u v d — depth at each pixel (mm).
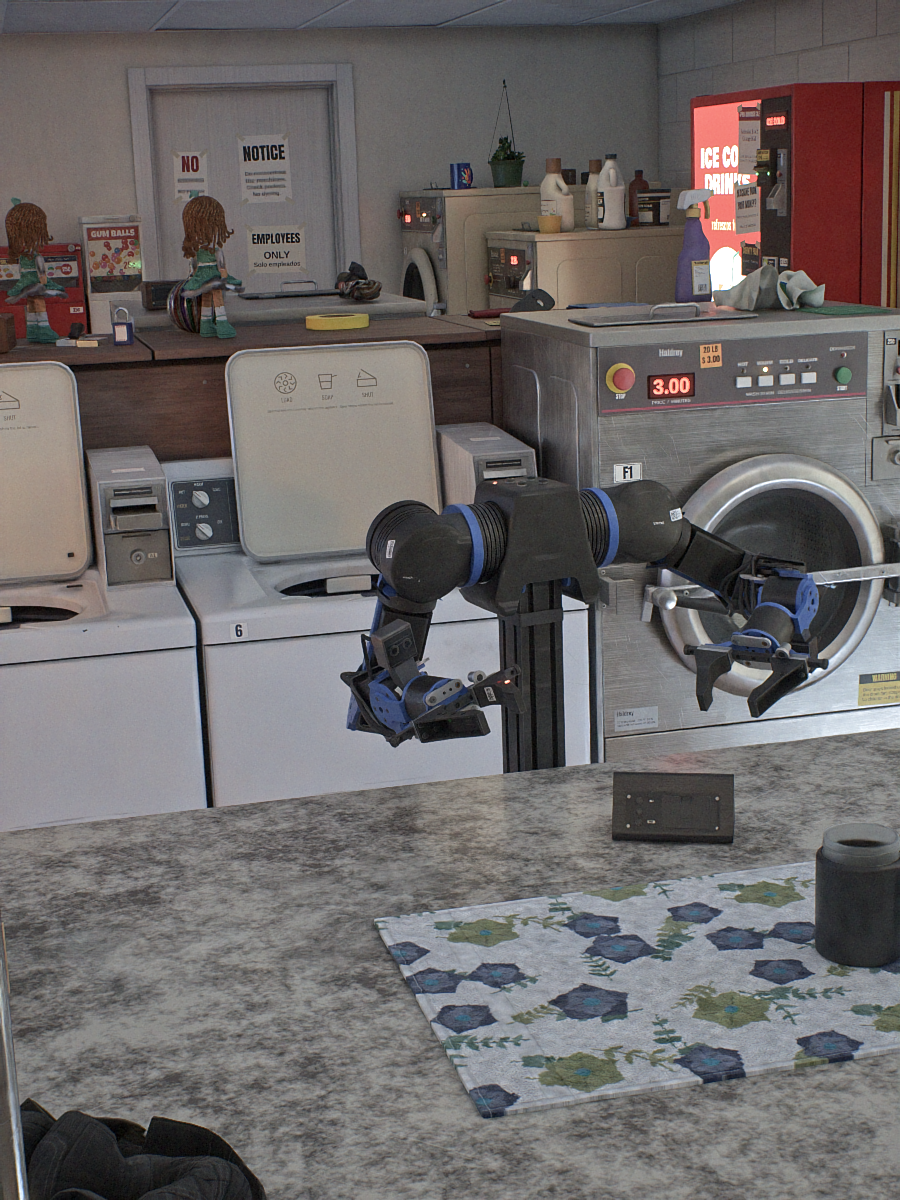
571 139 8019
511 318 3633
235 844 2009
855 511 3307
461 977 1639
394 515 2205
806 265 5298
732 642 2156
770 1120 1381
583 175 7490
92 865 1962
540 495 2216
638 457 3246
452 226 7140
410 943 1717
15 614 3459
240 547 3589
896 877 1613
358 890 1864
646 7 7283
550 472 3465
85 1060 1519
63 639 3000
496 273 7066
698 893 1812
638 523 2297
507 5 6975
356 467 3609
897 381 3335
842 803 2066
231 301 4473
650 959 1663
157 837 2040
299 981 1655
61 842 2036
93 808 3074
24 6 6355
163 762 3087
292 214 7867
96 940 1763
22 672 2996
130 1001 1627
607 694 3328
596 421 3214
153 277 7683
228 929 1778
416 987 1622
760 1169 1314
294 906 1828
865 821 2006
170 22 7183
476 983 1626
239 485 3544
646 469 3254
